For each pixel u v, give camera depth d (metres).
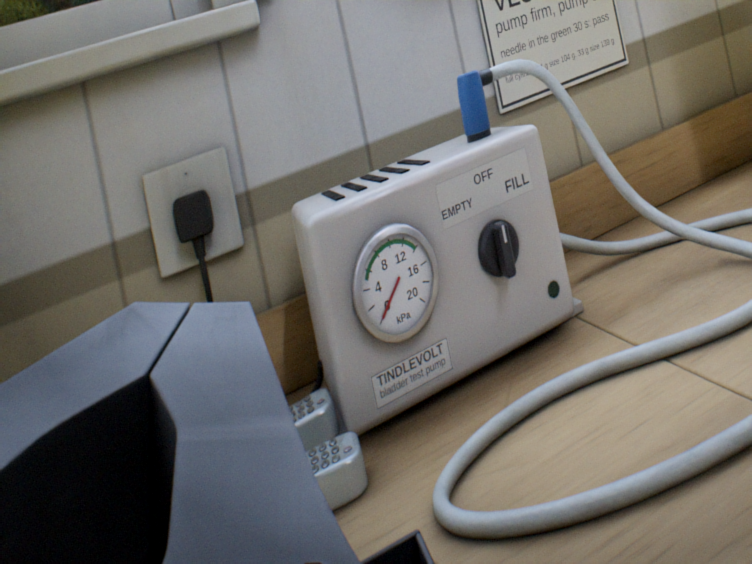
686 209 0.867
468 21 0.861
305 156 0.772
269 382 0.089
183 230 0.687
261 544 0.064
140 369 0.091
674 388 0.487
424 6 0.841
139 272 0.700
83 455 0.082
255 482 0.072
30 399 0.083
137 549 0.090
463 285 0.598
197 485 0.071
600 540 0.368
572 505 0.386
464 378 0.619
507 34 0.874
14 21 27.148
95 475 0.084
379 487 0.493
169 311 0.106
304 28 0.785
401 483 0.489
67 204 0.681
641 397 0.490
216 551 0.063
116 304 0.689
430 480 0.480
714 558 0.330
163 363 0.092
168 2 0.771
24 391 0.085
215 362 0.093
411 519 0.444
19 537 0.076
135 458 0.089
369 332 0.564
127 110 0.710
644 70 0.952
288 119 0.769
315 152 0.777
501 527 0.393
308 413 0.564
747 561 0.321
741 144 0.978
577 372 0.531
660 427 0.448
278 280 0.749
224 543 0.064
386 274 0.565
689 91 0.977
